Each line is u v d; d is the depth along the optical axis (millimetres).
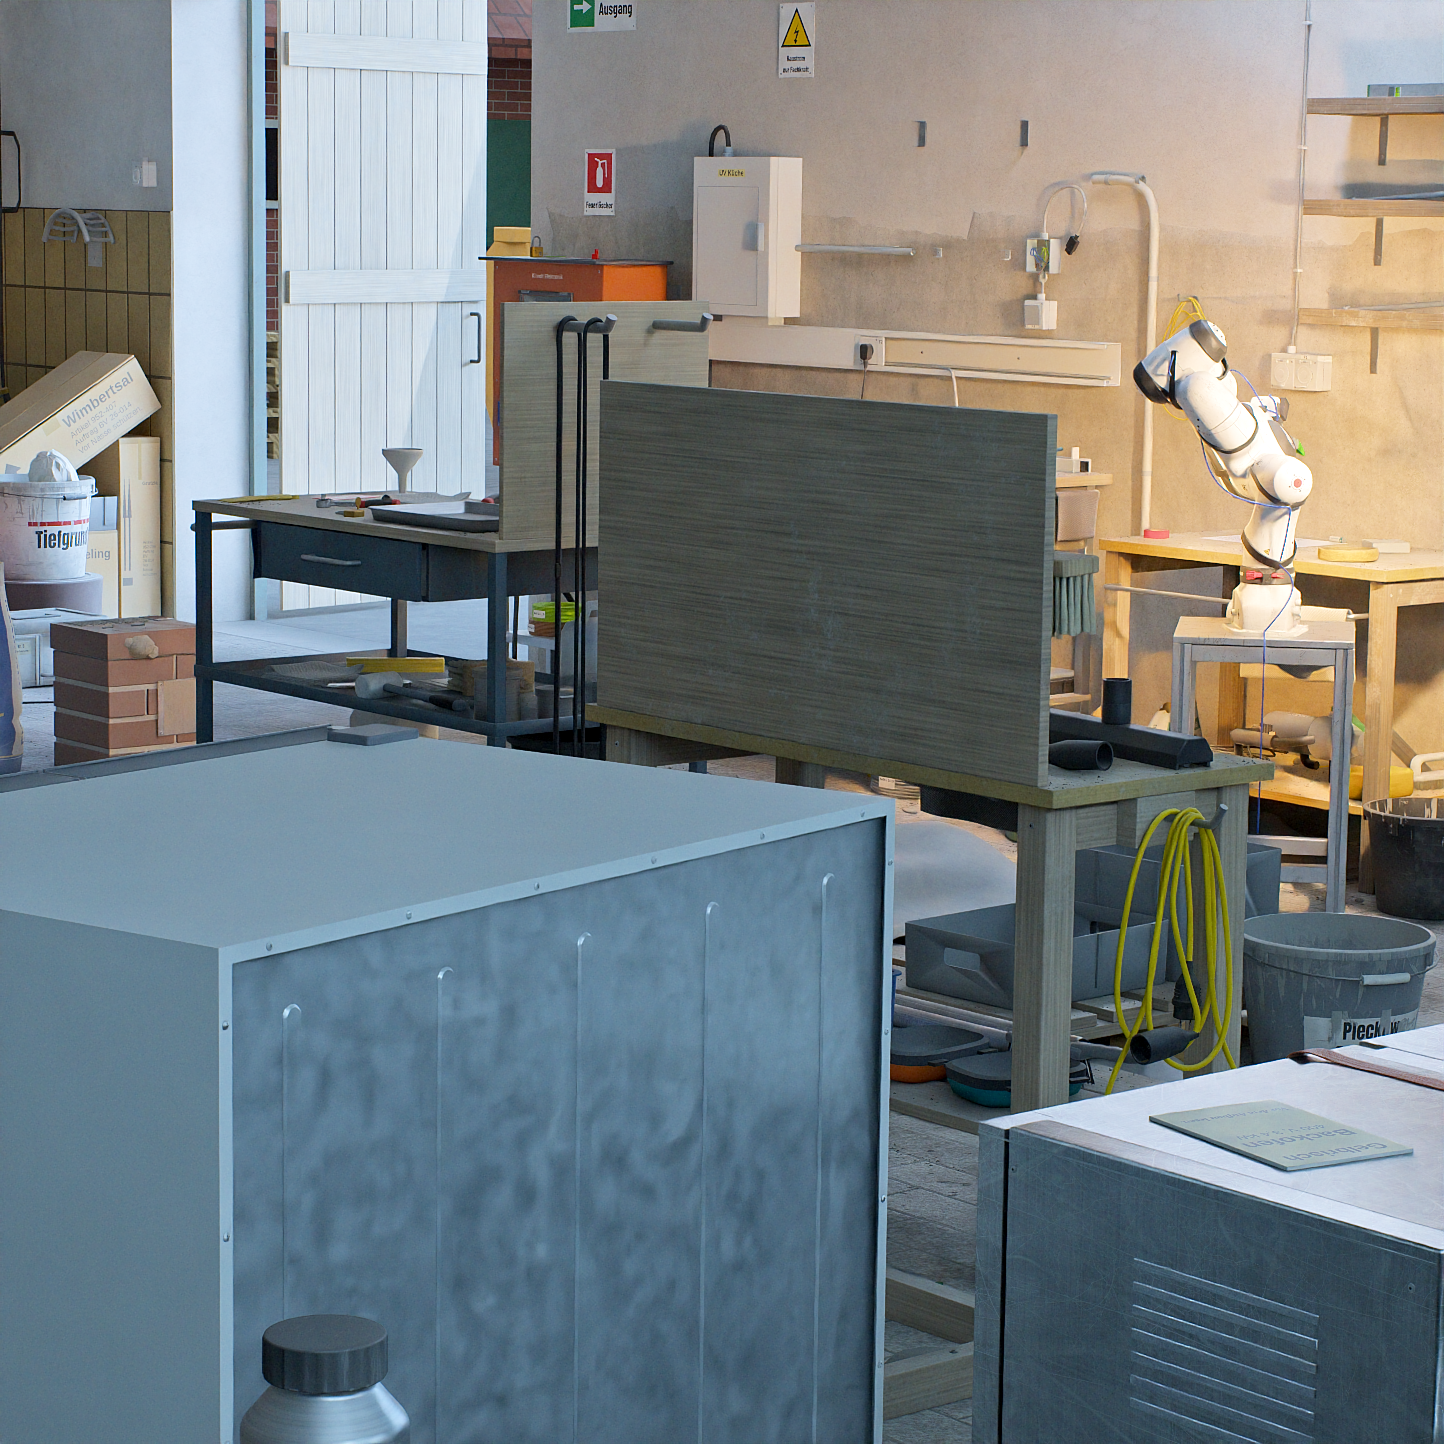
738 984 3329
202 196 13211
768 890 3353
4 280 14072
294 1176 2865
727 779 3585
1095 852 6925
